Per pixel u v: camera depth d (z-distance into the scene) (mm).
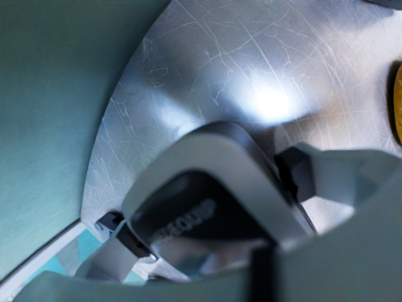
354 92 59
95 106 103
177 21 75
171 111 95
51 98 60
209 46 76
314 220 90
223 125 56
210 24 71
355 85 58
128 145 112
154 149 107
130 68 93
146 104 98
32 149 63
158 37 81
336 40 53
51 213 119
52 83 54
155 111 98
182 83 88
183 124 95
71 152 109
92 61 70
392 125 53
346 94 62
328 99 67
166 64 86
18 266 65
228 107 85
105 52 74
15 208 60
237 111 85
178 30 77
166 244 51
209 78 83
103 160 127
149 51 86
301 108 74
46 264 262
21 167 58
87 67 70
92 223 179
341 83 61
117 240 59
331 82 63
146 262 123
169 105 94
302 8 52
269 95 77
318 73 64
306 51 62
